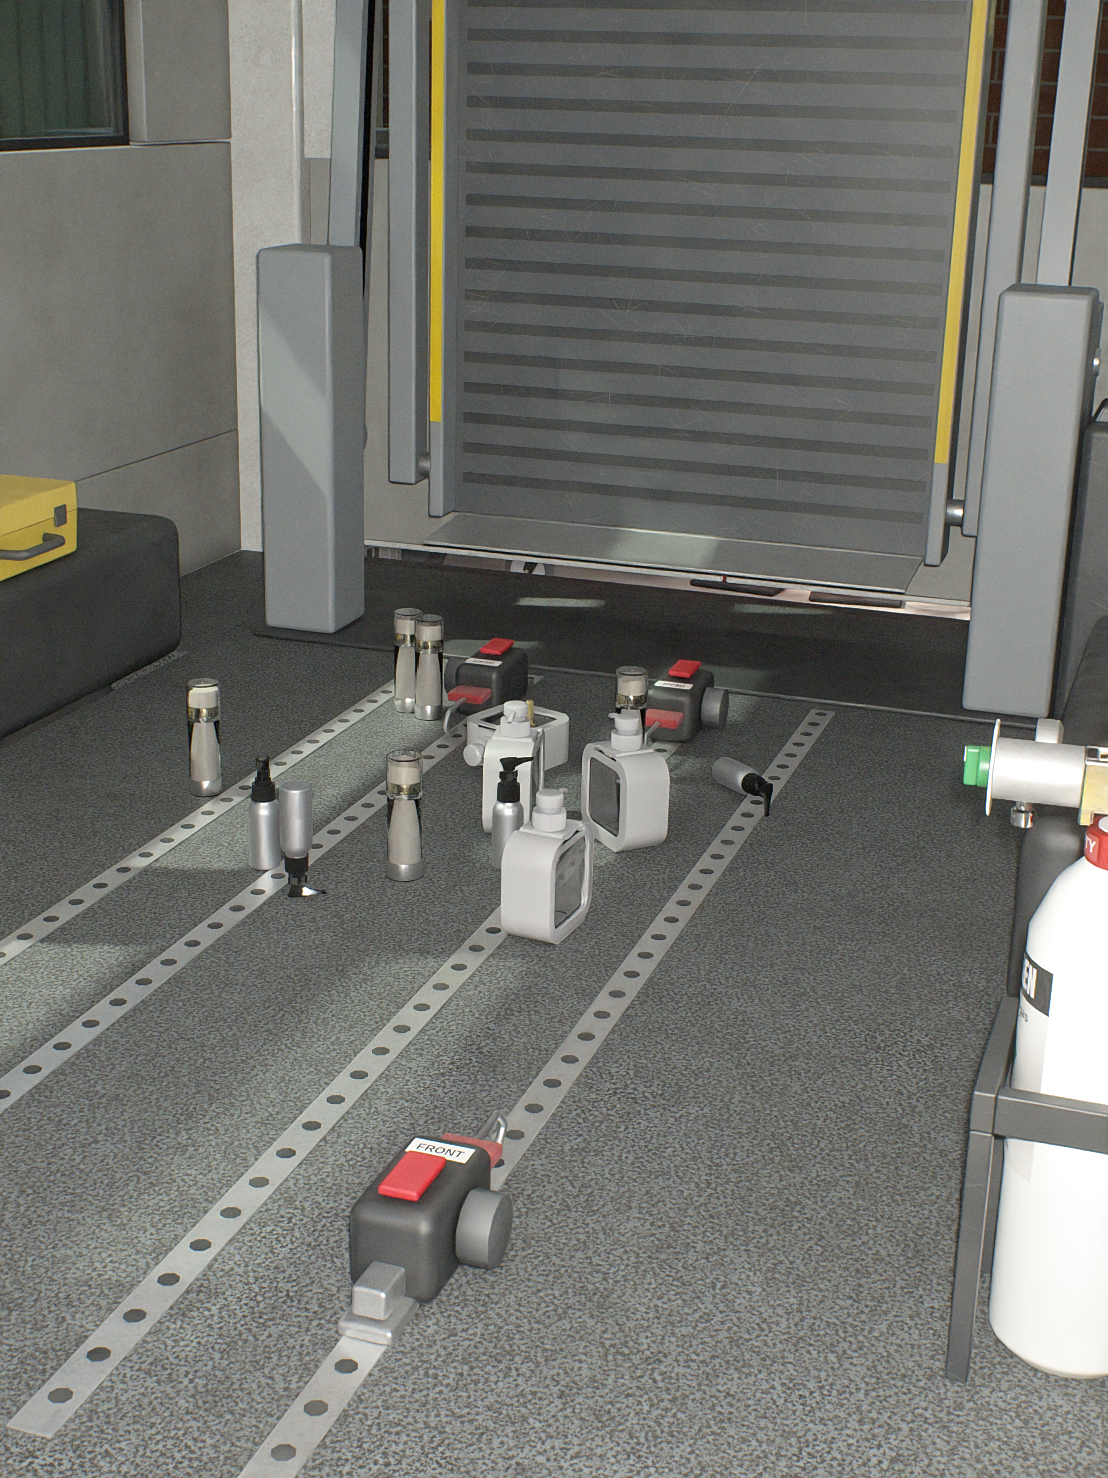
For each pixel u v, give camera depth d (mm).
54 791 2529
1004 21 5553
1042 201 3178
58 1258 1544
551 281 3211
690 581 6024
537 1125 1754
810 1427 1373
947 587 3406
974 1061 1892
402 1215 1469
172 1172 1668
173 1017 1939
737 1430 1368
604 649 3181
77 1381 1399
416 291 3244
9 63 4555
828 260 3060
